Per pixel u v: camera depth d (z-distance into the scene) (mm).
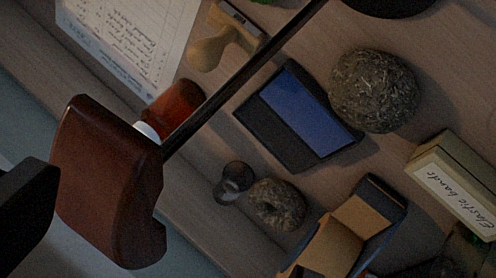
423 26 387
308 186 633
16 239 107
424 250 576
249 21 496
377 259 650
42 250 686
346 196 598
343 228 570
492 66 375
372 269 674
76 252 701
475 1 350
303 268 111
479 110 407
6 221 99
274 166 650
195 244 752
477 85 393
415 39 399
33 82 746
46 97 745
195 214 764
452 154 426
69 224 220
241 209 793
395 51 418
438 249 559
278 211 668
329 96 448
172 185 768
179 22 569
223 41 482
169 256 748
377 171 534
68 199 199
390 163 513
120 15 632
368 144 514
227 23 495
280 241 785
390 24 404
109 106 777
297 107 520
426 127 453
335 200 618
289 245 776
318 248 541
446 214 513
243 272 759
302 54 486
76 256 700
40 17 771
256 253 778
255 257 775
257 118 597
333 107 454
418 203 528
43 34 780
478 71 384
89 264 702
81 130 184
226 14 488
